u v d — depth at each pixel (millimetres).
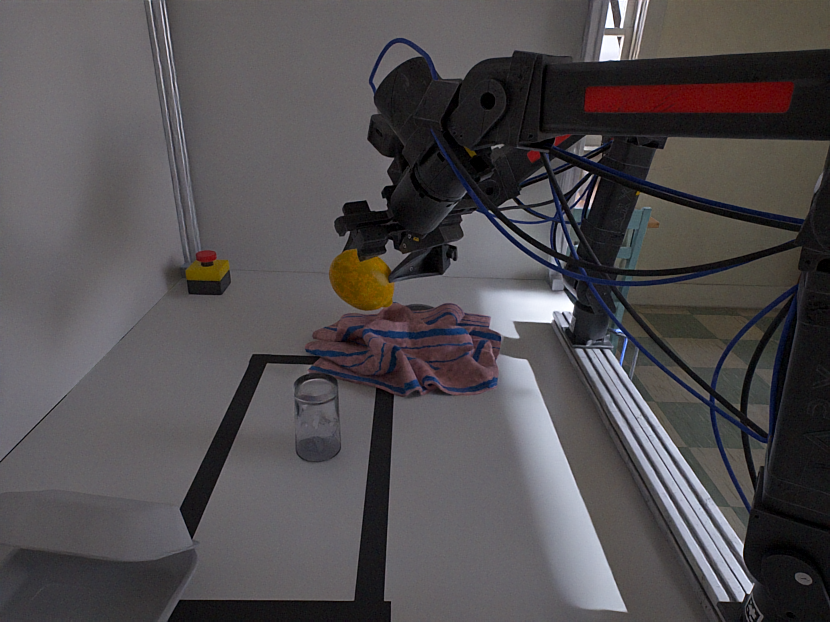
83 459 676
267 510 613
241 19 1036
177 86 1078
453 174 471
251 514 607
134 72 967
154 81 1045
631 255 2152
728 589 515
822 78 309
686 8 2672
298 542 576
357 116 1112
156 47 1028
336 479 661
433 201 505
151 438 716
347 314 1006
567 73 387
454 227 607
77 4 797
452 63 1072
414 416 780
